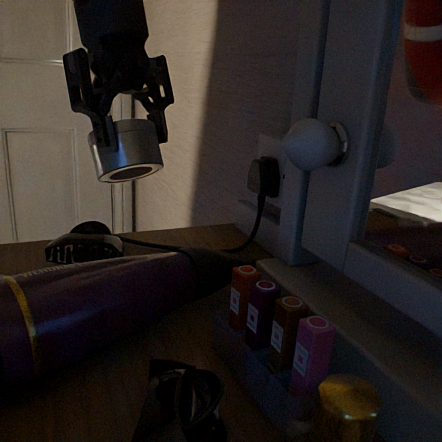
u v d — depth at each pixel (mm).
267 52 590
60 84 1262
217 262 405
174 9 938
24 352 267
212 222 835
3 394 288
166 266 368
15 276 297
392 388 258
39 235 1391
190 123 902
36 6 1169
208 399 260
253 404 297
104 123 429
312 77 345
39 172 1325
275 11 561
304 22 345
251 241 560
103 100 421
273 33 571
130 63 455
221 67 735
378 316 326
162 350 350
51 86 1254
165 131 504
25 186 1321
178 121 975
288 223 397
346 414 152
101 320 307
